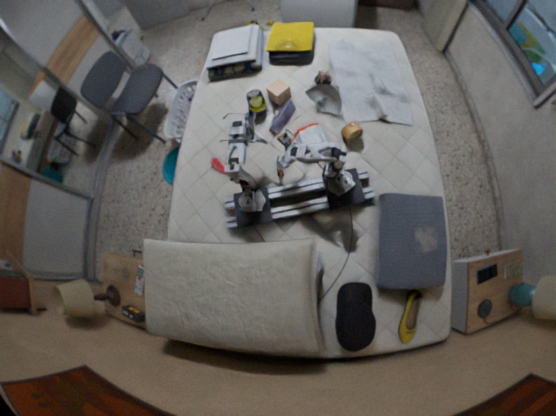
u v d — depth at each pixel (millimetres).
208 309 565
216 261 624
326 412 403
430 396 385
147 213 1527
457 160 1544
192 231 899
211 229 899
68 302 476
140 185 1605
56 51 804
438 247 750
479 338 648
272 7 2265
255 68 1162
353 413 386
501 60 1131
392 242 767
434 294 769
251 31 1127
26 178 731
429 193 902
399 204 809
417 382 484
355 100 1050
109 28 2826
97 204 1539
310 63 1153
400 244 762
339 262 839
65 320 493
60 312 444
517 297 657
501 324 686
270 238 880
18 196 643
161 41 2245
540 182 924
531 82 918
